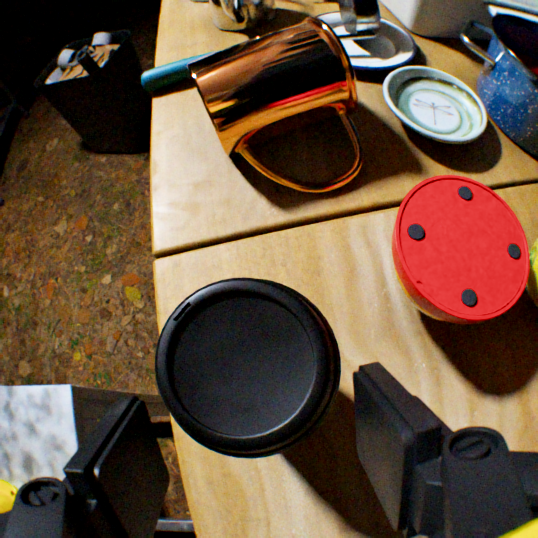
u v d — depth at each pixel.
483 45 0.311
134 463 0.071
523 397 0.183
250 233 0.250
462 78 0.288
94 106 1.105
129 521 0.058
